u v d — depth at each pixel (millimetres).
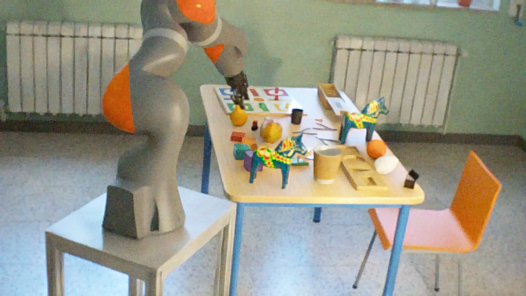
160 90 1962
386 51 4640
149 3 2218
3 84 4405
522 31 4777
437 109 4774
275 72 4640
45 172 4020
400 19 4619
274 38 4549
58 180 3941
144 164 2023
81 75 4329
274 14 4486
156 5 2207
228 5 4421
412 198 2469
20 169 4025
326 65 4672
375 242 3614
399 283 3273
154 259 1951
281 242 3534
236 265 2521
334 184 2516
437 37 4706
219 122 2984
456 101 4914
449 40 4726
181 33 2136
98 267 3174
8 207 3601
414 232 2854
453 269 3428
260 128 2789
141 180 2034
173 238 2066
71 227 2068
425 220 2967
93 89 4375
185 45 2144
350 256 3464
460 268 2804
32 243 3304
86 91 4373
